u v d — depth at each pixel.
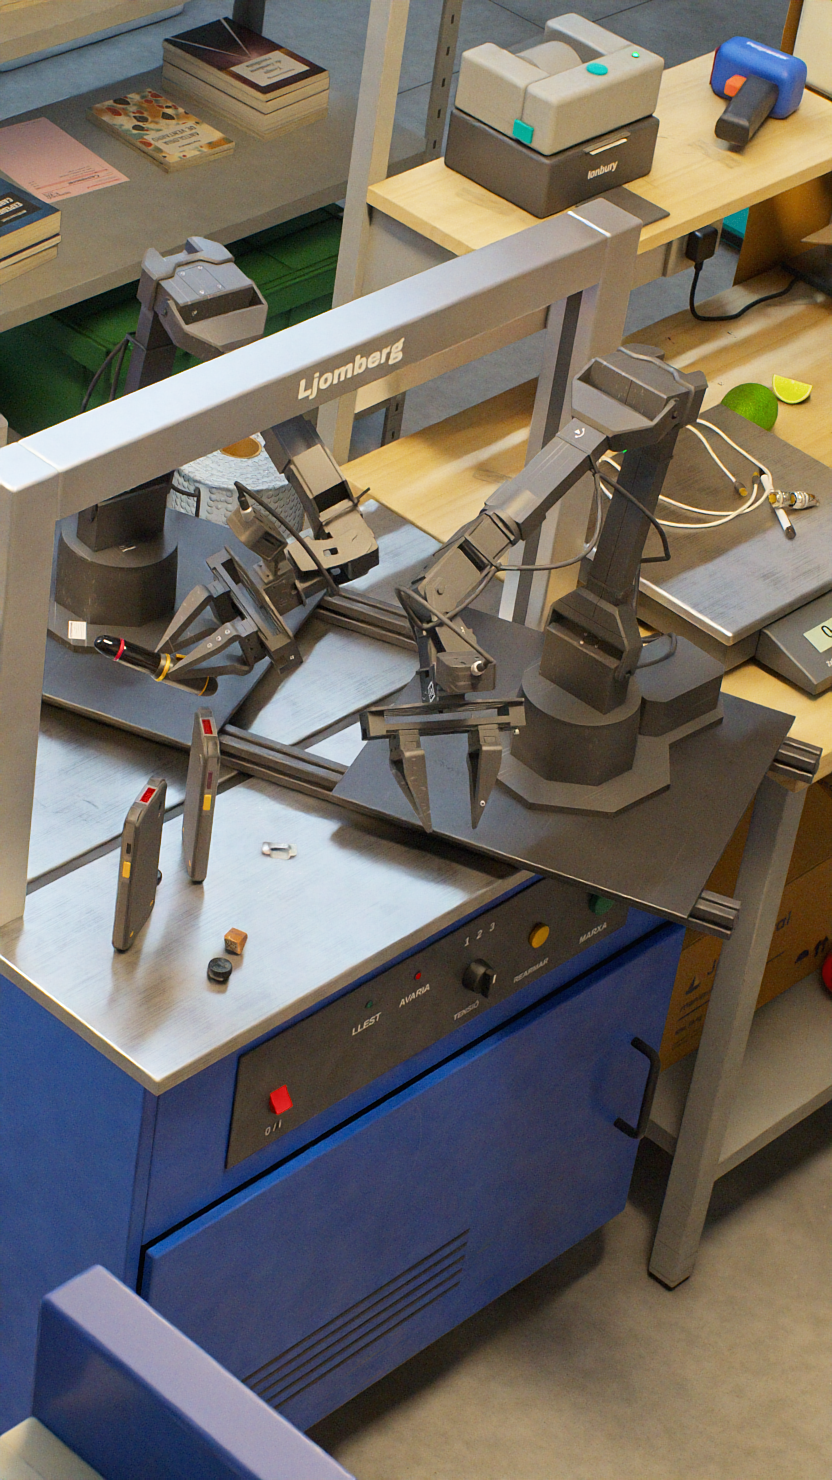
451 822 3.613
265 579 3.410
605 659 3.623
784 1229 4.433
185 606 3.442
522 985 3.789
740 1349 4.262
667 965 3.994
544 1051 3.876
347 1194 3.705
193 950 3.466
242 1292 3.643
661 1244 4.298
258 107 5.296
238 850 3.595
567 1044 3.908
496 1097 3.846
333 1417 4.099
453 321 3.513
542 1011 3.837
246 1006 3.411
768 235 4.638
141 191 5.155
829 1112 4.614
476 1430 4.110
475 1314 4.254
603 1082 4.022
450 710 3.365
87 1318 1.361
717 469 4.139
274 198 5.187
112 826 3.601
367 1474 4.038
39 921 3.472
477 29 6.971
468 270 3.550
